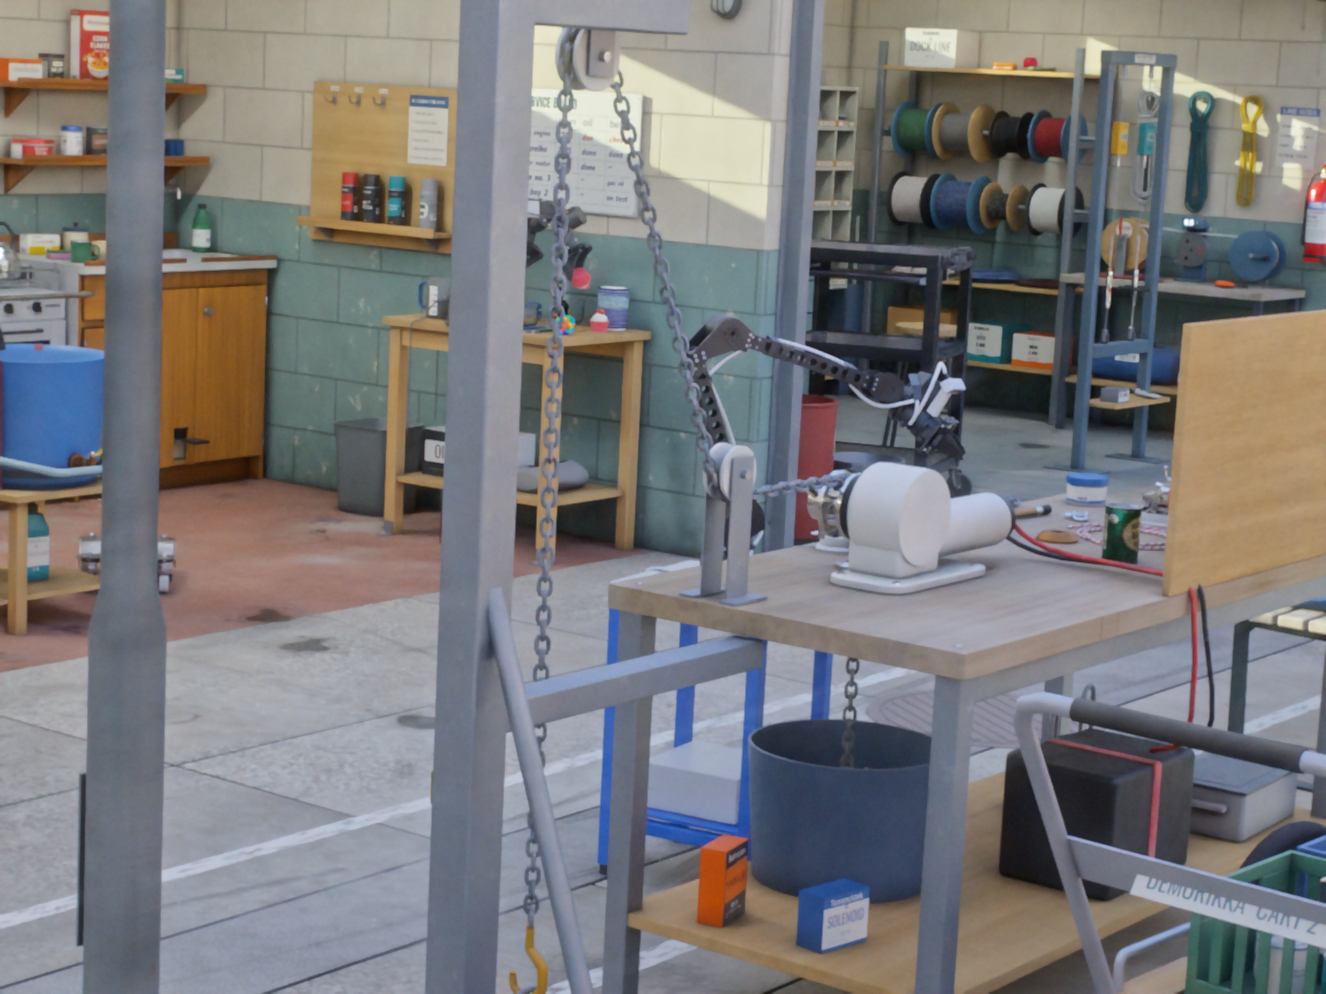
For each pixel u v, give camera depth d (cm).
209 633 788.1
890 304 1480.1
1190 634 496.7
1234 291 1297.2
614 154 953.7
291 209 1057.6
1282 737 725.8
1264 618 665.1
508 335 385.8
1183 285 1316.9
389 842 587.0
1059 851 376.1
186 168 1092.2
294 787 627.3
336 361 1050.6
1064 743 516.9
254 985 492.9
